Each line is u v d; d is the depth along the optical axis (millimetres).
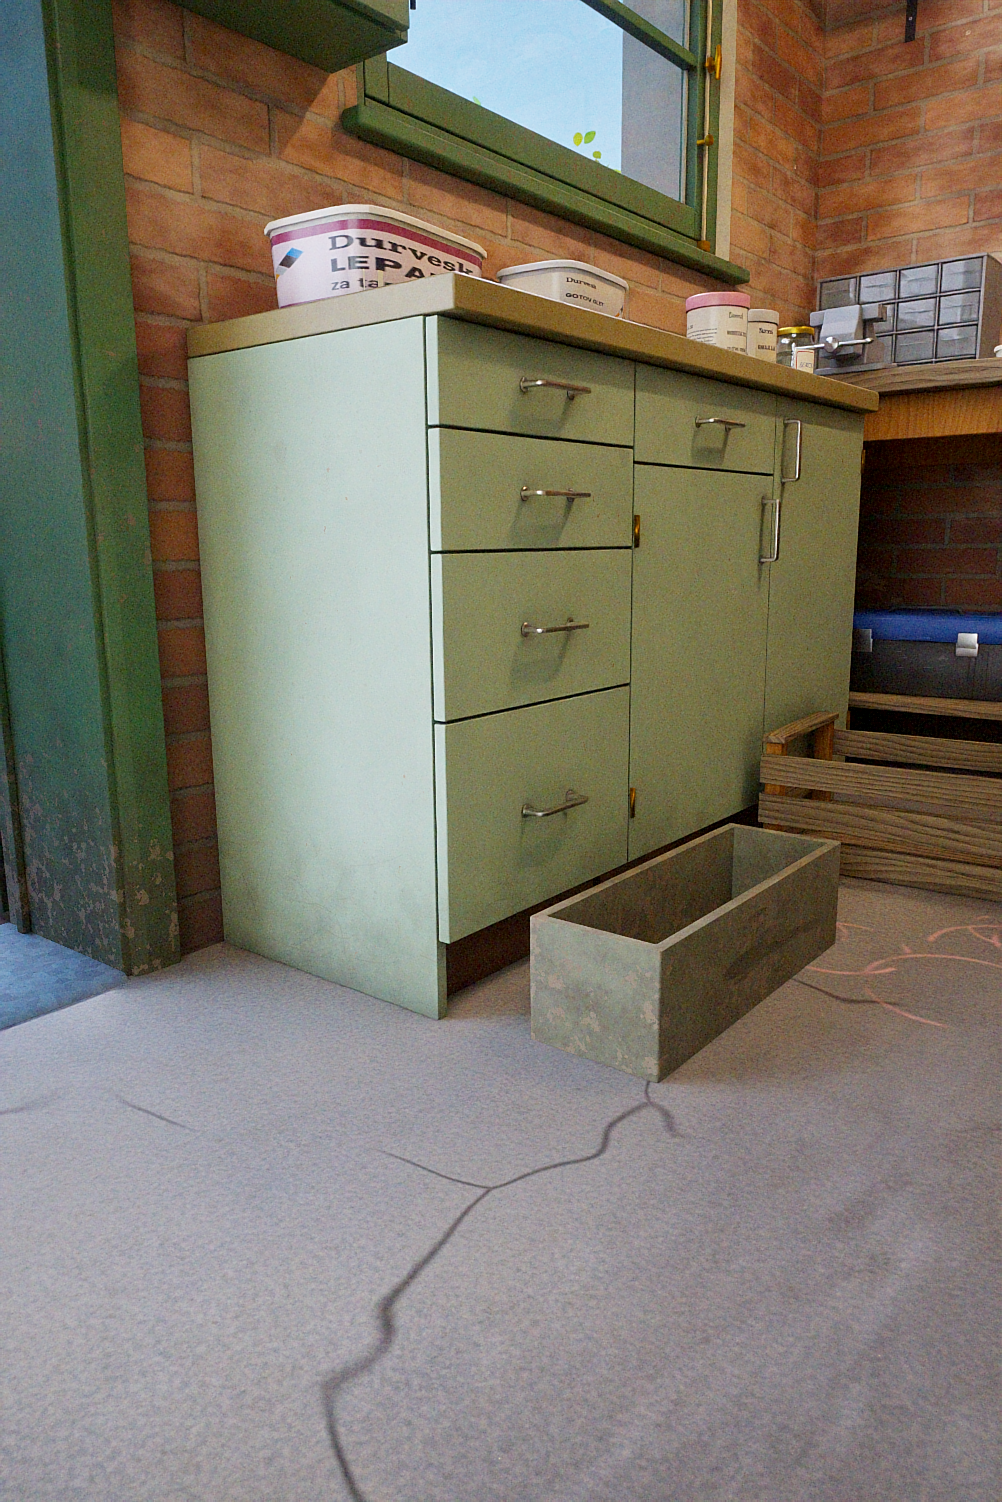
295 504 1282
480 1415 698
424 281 1104
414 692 1208
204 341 1339
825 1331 769
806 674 1983
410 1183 951
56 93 1201
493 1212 909
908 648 2362
